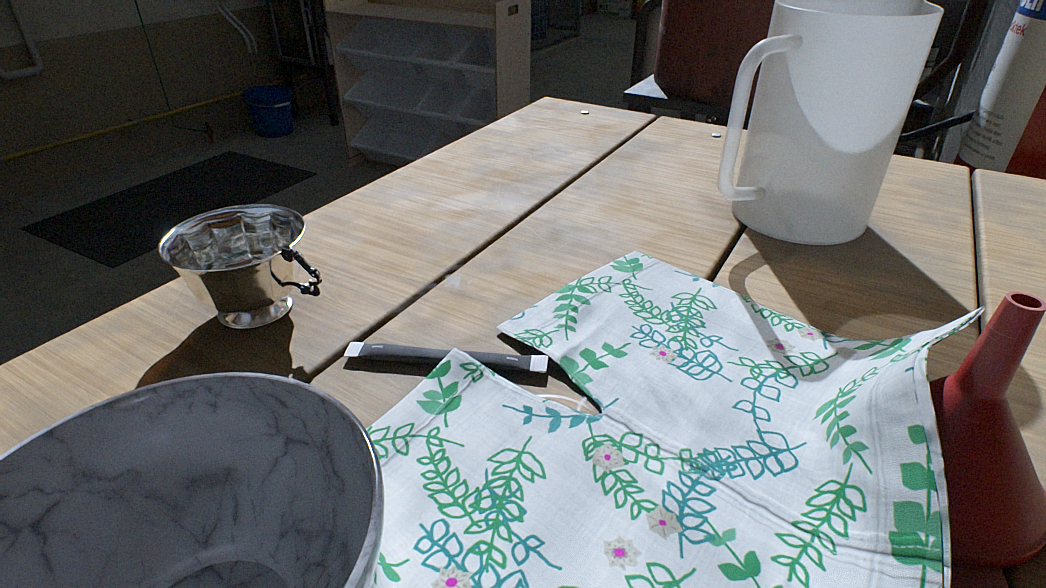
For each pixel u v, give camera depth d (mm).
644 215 482
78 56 2683
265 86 3359
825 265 417
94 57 2737
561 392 310
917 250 434
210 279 320
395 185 532
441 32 2623
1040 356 334
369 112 2833
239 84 3384
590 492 255
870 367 298
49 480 204
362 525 201
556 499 252
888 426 239
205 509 229
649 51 1863
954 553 227
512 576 224
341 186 2754
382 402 304
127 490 220
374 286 394
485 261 421
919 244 442
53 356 335
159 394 220
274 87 3376
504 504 250
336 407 210
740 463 268
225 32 3229
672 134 645
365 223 470
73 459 209
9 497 193
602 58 4919
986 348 221
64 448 206
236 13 3251
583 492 255
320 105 3818
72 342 345
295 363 329
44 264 2171
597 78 4380
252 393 226
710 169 563
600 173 555
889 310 371
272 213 375
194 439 230
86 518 211
